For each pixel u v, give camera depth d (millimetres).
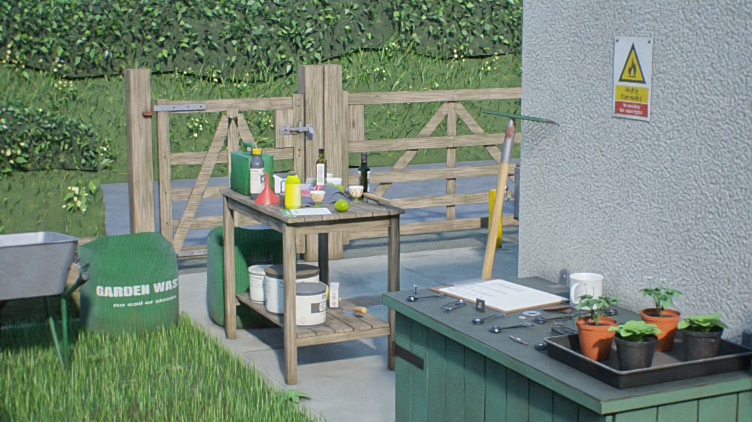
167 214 7636
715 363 2564
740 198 2724
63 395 5361
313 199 5633
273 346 6137
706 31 2785
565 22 3288
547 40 3372
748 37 2665
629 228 3099
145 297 6191
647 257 3041
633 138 3057
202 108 7623
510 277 7671
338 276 7699
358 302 7034
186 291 7301
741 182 2718
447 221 8669
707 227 2831
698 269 2870
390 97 8331
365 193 5799
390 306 3251
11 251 5284
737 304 2758
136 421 4912
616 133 3119
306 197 5876
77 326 6244
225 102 7696
